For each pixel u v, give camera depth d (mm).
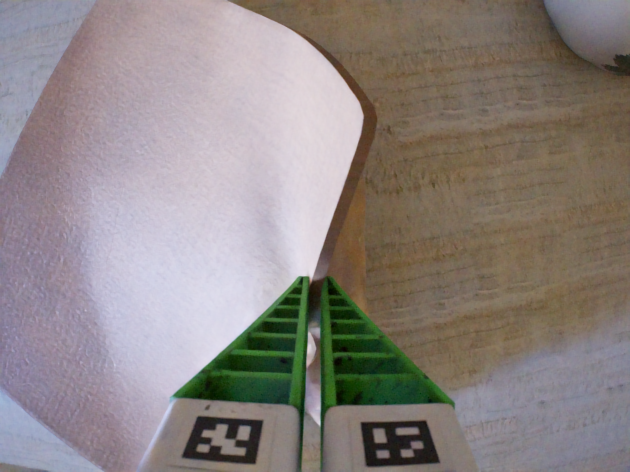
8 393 241
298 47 151
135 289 217
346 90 119
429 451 62
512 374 223
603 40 163
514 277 219
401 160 219
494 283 220
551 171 214
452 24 211
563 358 221
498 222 218
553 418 224
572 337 219
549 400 223
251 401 87
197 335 202
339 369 96
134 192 212
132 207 213
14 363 239
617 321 217
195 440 64
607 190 212
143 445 235
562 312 219
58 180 226
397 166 219
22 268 233
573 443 224
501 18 209
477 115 214
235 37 181
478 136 215
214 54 189
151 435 232
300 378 85
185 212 195
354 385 86
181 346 209
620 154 209
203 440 64
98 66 218
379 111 217
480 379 225
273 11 217
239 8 180
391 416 71
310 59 143
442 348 225
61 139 224
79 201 225
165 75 204
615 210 212
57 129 224
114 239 219
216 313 190
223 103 185
